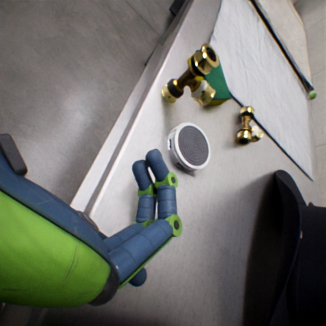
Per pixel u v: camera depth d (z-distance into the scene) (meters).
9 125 0.819
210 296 0.220
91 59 1.127
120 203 0.177
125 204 0.180
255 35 0.488
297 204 0.229
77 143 0.976
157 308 0.178
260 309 0.271
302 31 0.861
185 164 0.218
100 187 0.177
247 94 0.385
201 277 0.217
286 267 0.205
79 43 1.102
